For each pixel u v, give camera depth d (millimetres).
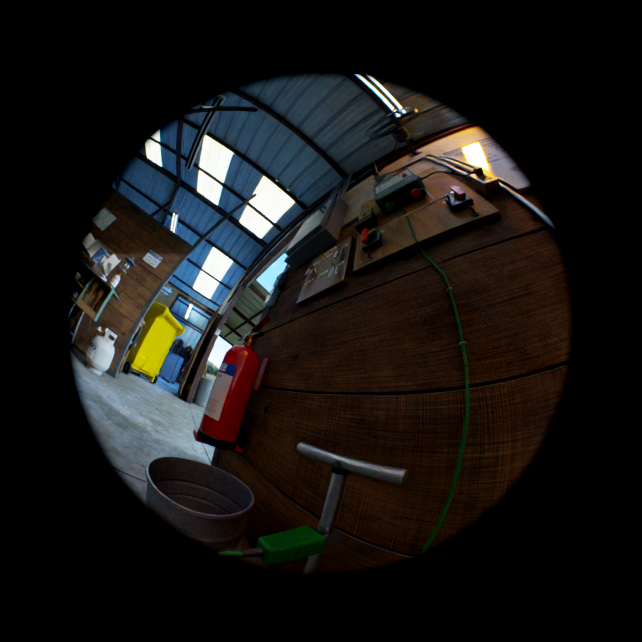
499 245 224
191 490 247
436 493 134
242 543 210
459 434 166
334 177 2262
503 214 225
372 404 296
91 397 382
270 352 714
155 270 1576
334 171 2149
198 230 4405
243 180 2826
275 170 2430
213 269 5566
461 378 206
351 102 976
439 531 87
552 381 86
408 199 500
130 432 464
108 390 658
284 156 2090
